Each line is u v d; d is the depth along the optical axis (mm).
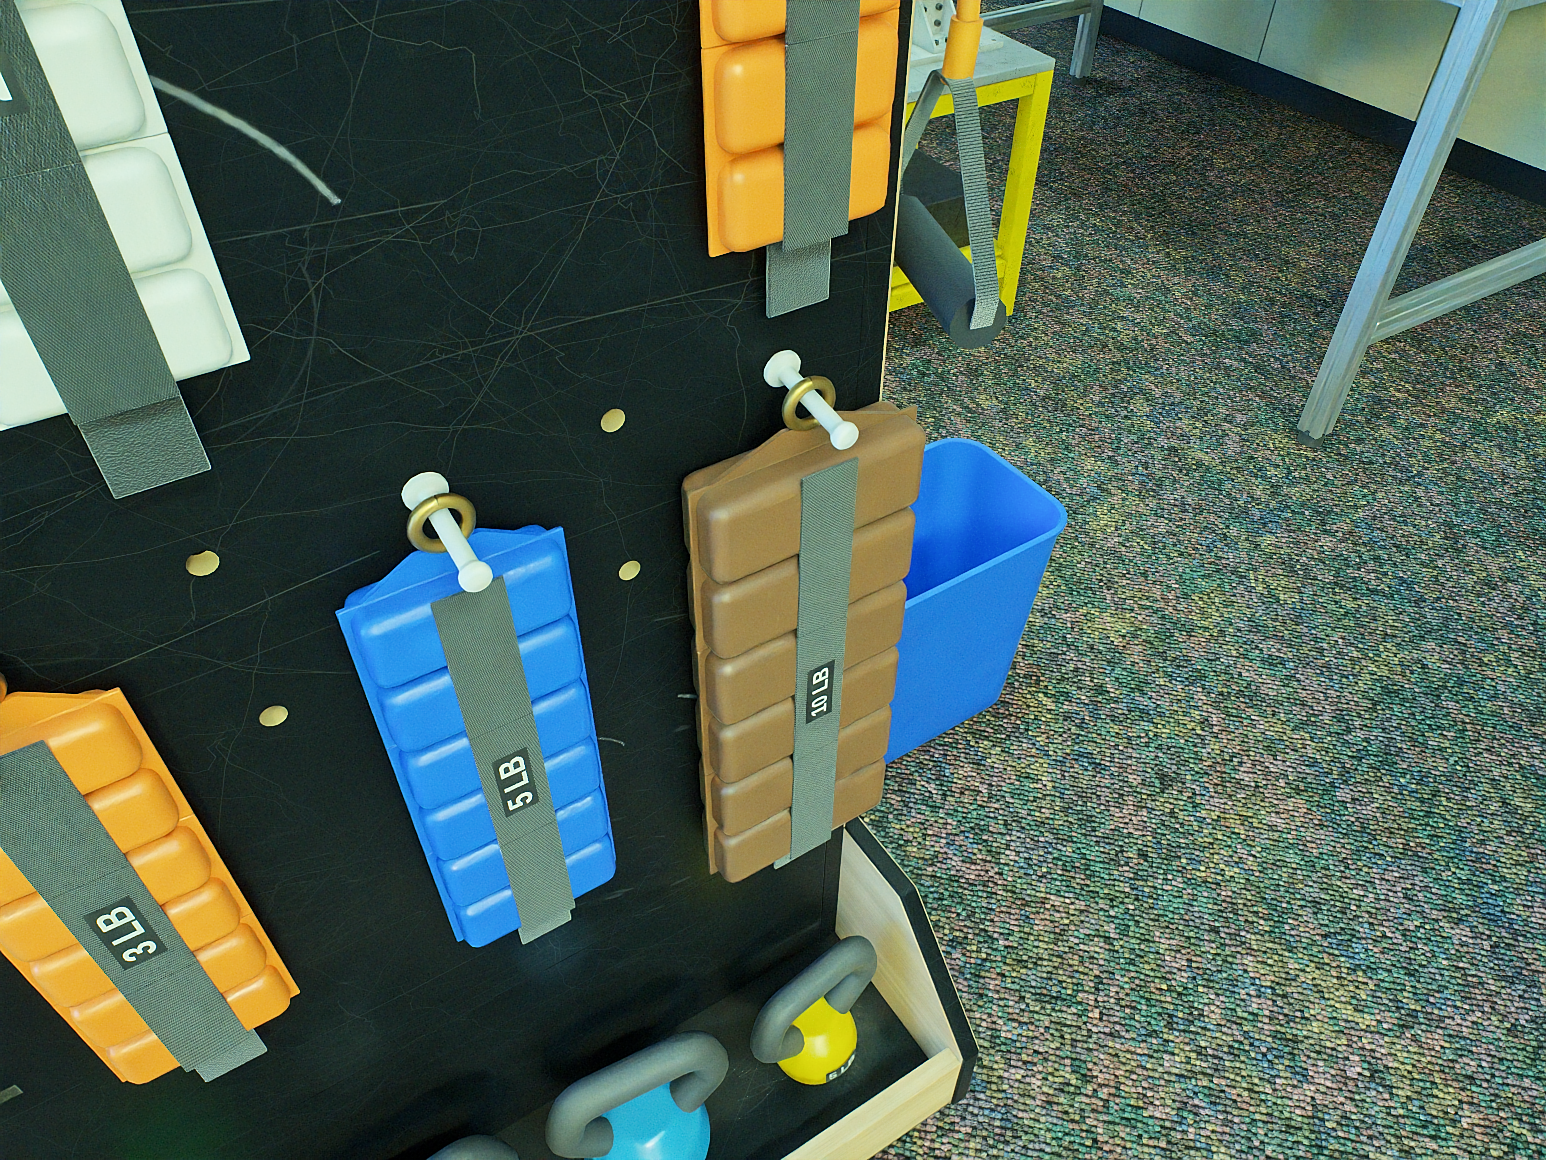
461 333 477
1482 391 1935
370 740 587
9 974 549
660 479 590
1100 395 1925
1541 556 1629
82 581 450
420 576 514
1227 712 1417
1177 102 2880
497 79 423
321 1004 697
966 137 523
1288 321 2101
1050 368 1985
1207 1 2851
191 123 376
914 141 596
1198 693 1439
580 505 570
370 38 391
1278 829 1291
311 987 681
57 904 500
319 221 418
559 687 588
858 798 816
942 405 1902
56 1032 588
